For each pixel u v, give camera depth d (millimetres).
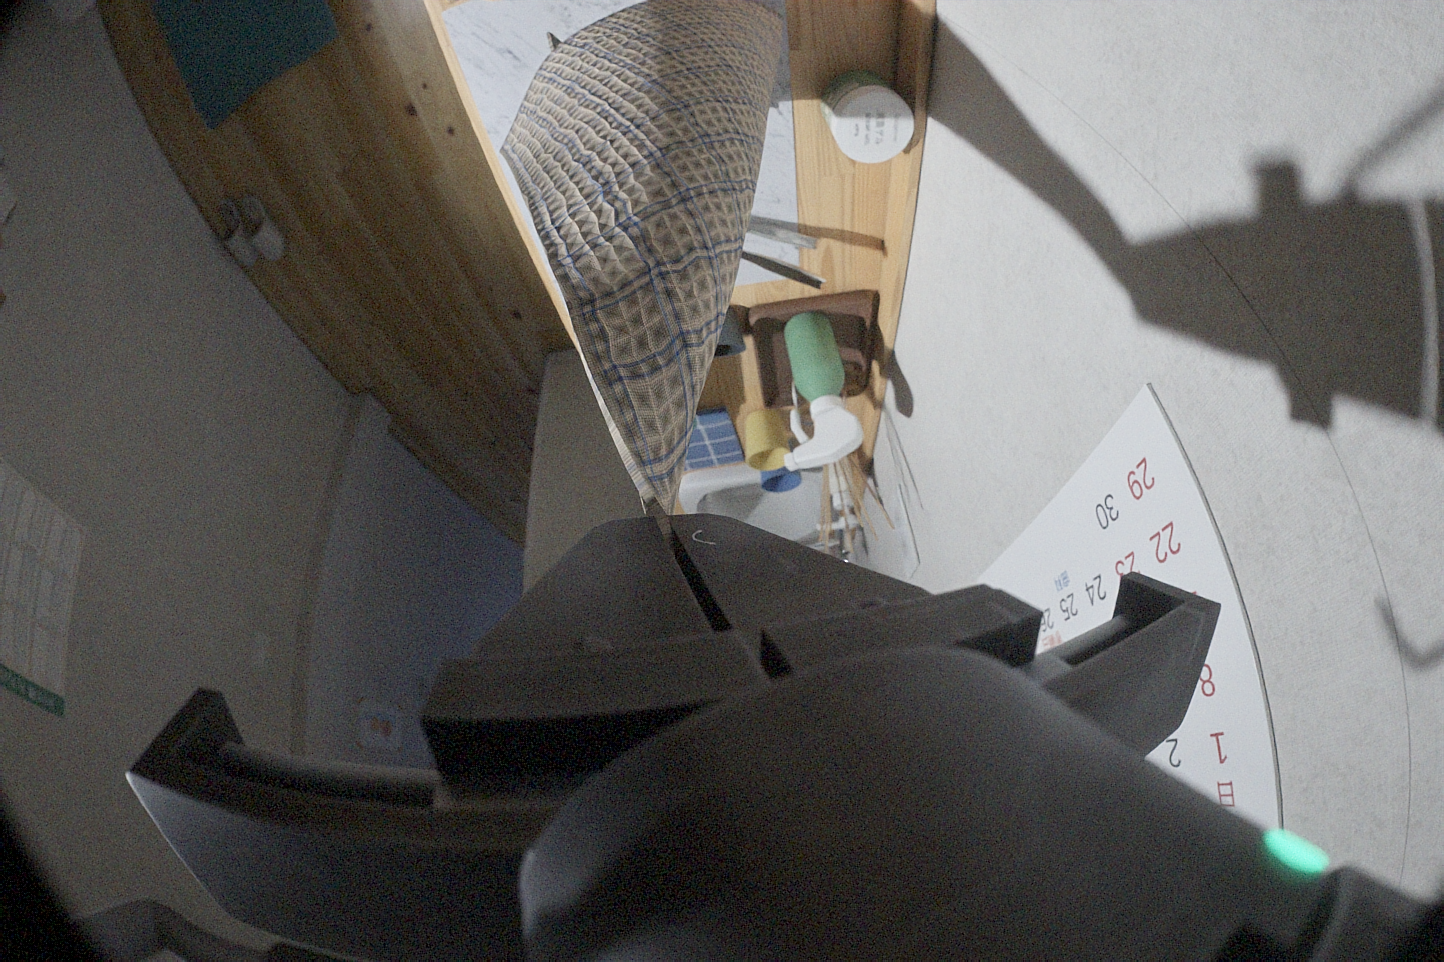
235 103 748
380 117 973
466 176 1183
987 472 418
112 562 589
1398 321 63
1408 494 63
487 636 66
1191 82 125
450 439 2151
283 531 1322
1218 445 159
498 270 1463
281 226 1122
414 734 1724
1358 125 58
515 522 2909
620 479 1497
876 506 911
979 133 317
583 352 142
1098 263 226
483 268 1446
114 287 641
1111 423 238
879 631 58
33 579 290
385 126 998
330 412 1669
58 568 389
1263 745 109
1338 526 94
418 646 1956
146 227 736
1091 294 238
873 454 881
